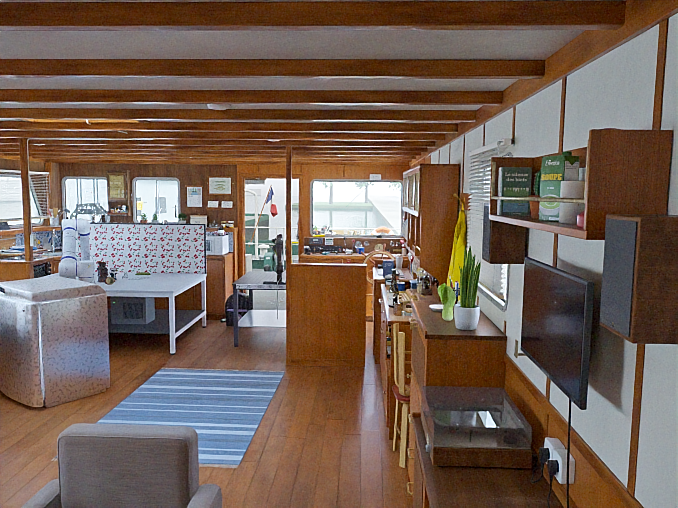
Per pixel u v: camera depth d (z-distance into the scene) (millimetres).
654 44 1285
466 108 3174
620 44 1441
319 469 3613
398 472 3585
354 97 2649
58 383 4605
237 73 2051
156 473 2158
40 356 4490
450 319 2811
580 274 1700
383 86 2545
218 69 2053
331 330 5730
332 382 5269
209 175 8130
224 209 8161
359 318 5704
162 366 5694
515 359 2403
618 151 1207
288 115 3281
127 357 5986
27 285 4715
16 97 2715
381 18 1414
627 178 1213
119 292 6038
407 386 3770
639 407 1321
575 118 1760
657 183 1211
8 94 2715
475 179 3172
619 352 1436
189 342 6606
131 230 7270
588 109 1659
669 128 1216
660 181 1210
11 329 4563
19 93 2712
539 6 1395
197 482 2243
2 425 4231
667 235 1031
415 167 4113
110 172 8085
